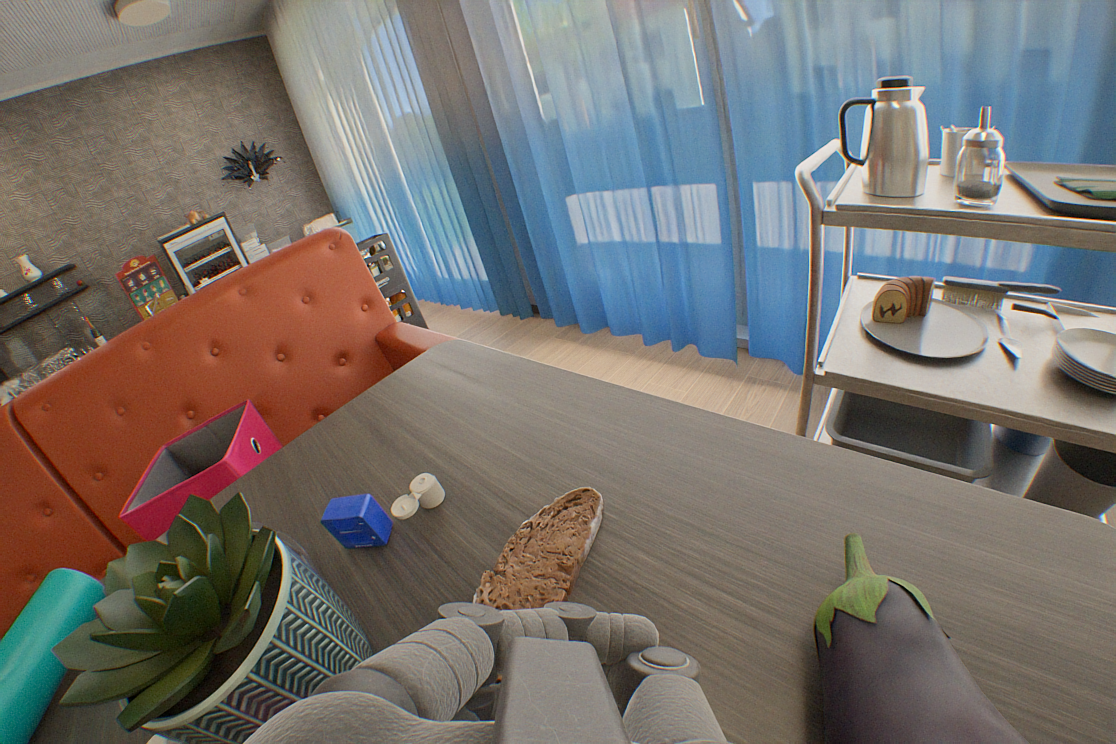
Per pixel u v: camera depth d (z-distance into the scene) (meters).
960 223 0.431
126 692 0.110
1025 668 0.132
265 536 0.186
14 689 0.178
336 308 1.157
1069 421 0.422
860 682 0.127
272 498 0.442
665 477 0.344
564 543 0.296
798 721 0.160
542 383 0.524
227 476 0.607
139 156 2.562
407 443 0.481
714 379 1.617
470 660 0.094
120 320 2.739
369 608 0.288
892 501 0.252
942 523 0.222
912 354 0.693
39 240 2.105
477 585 0.293
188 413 0.872
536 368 0.560
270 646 0.151
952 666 0.113
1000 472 0.699
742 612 0.226
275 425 1.030
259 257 3.358
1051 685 0.119
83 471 0.681
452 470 0.420
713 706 0.182
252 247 3.319
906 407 0.916
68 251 2.298
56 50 1.651
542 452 0.412
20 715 0.173
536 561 0.288
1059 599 0.148
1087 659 0.119
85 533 0.669
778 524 0.272
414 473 0.429
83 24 1.605
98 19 1.650
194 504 0.210
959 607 0.174
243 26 2.743
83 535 0.665
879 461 0.286
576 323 2.376
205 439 0.777
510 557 0.297
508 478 0.391
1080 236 0.324
